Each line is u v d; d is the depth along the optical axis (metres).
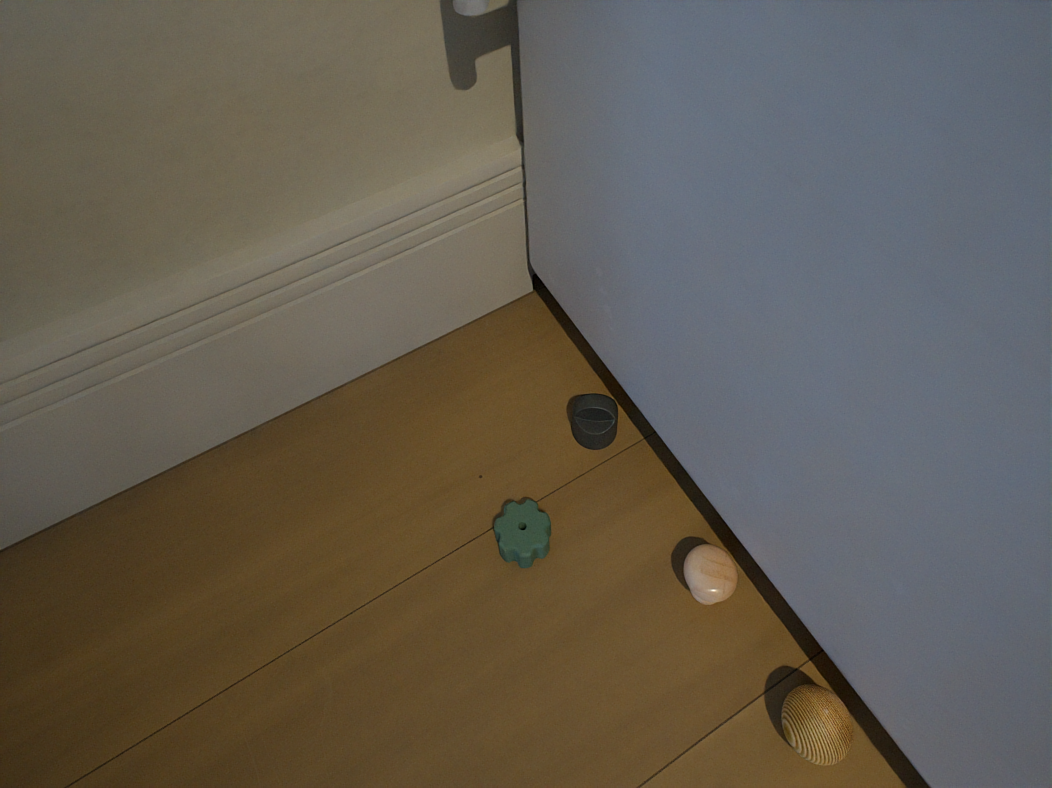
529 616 0.505
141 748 0.473
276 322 0.558
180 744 0.473
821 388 0.340
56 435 0.524
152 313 0.500
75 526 0.571
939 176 0.246
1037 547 0.269
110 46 0.406
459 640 0.498
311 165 0.510
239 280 0.518
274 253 0.519
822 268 0.310
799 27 0.274
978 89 0.224
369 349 0.628
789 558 0.428
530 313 0.675
